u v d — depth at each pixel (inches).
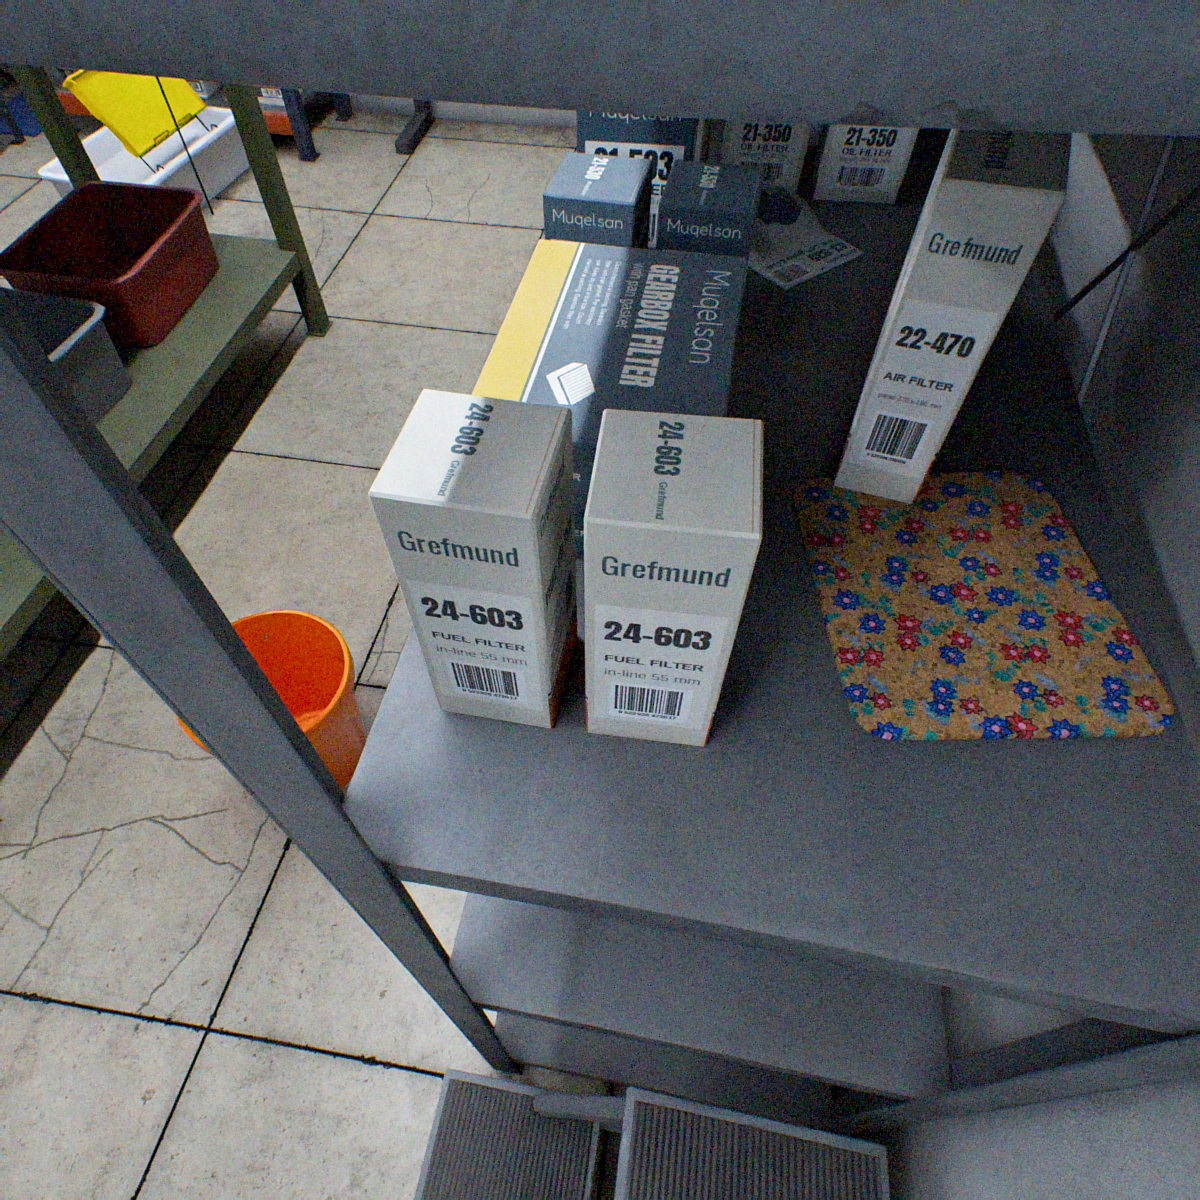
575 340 18.61
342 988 46.13
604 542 11.52
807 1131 27.28
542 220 101.65
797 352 24.98
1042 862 15.01
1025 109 3.46
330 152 113.54
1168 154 21.01
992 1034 26.35
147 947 47.73
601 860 15.04
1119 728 16.54
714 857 15.06
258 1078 43.55
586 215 22.71
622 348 18.40
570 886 14.75
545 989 27.31
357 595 64.05
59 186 96.58
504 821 15.53
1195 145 22.21
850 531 20.02
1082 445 22.09
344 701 46.38
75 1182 41.05
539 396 17.34
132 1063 44.13
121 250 77.30
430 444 12.21
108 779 54.39
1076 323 27.32
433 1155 34.11
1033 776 16.07
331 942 47.66
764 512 20.69
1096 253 26.75
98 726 56.92
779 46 3.42
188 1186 40.83
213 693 9.51
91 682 59.21
